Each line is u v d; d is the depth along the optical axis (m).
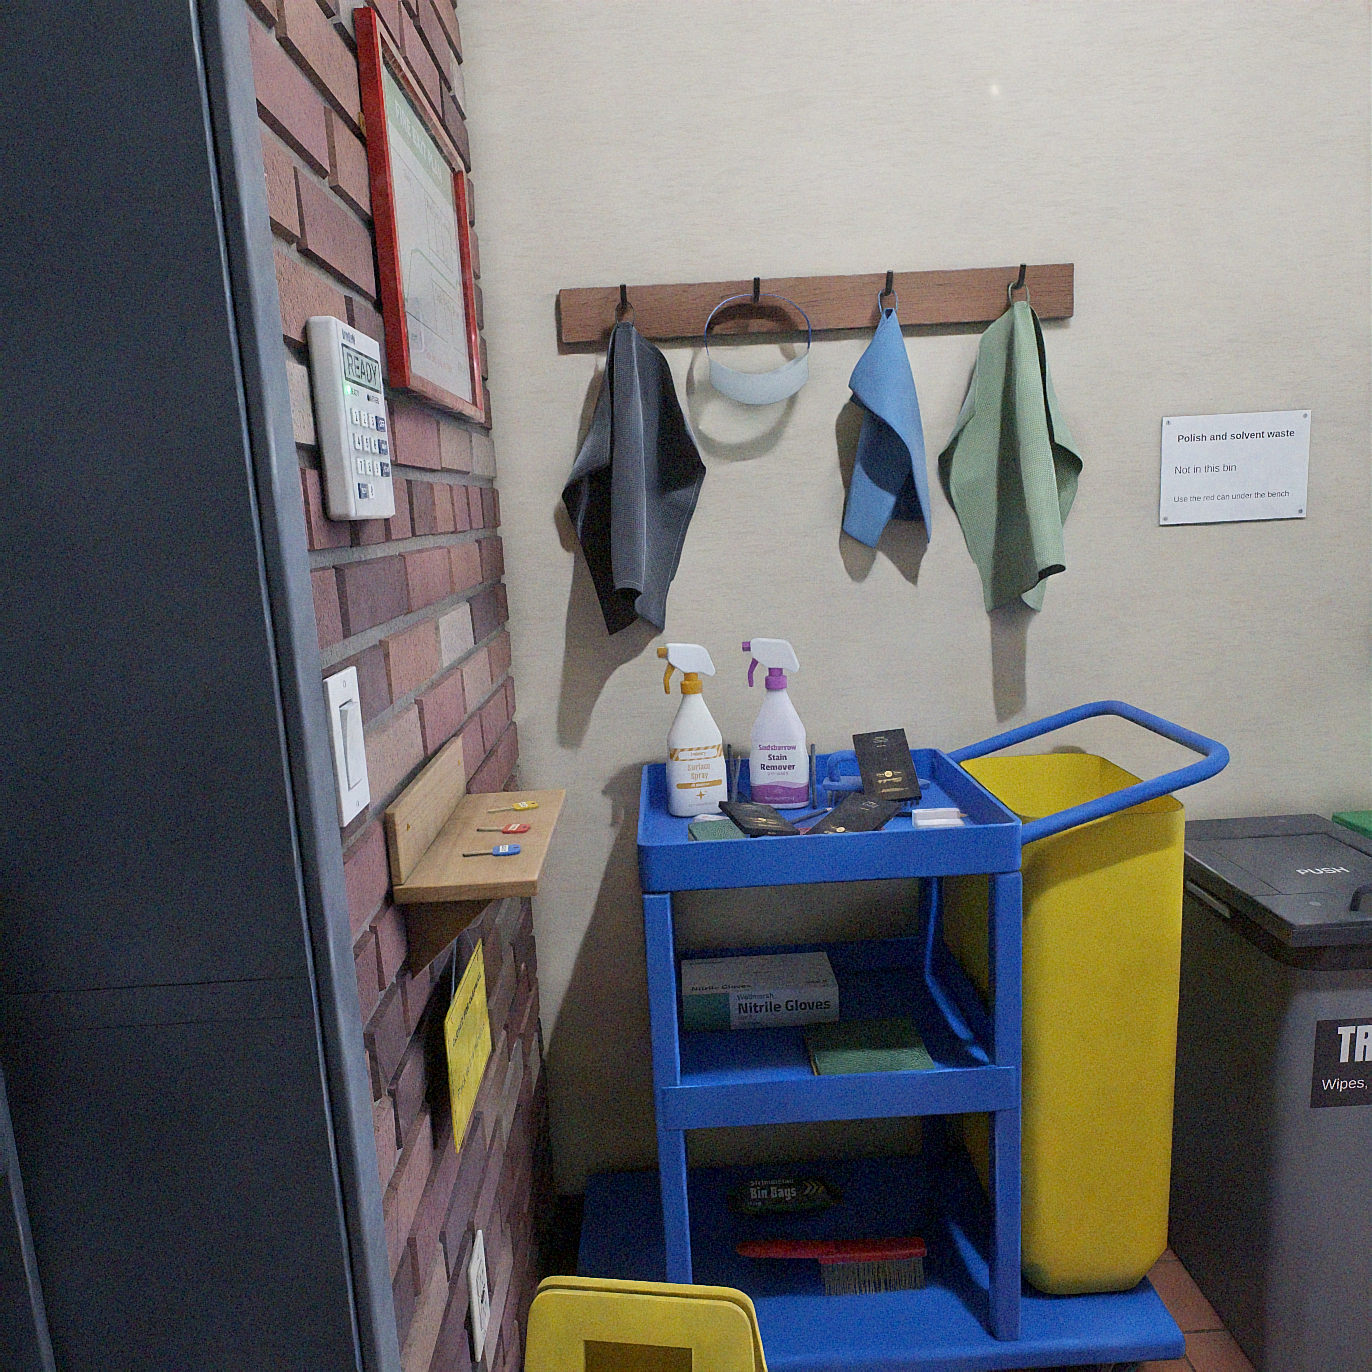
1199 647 1.725
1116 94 1.576
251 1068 0.724
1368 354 1.649
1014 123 1.580
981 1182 1.689
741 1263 1.599
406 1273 0.913
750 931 1.795
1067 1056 1.402
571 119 1.566
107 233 0.628
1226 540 1.696
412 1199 0.939
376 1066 0.857
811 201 1.593
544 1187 1.746
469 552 1.387
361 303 0.934
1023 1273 1.527
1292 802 1.775
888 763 1.547
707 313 1.601
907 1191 1.744
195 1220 0.743
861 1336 1.448
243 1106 0.729
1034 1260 1.464
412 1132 0.972
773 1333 1.461
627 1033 1.823
